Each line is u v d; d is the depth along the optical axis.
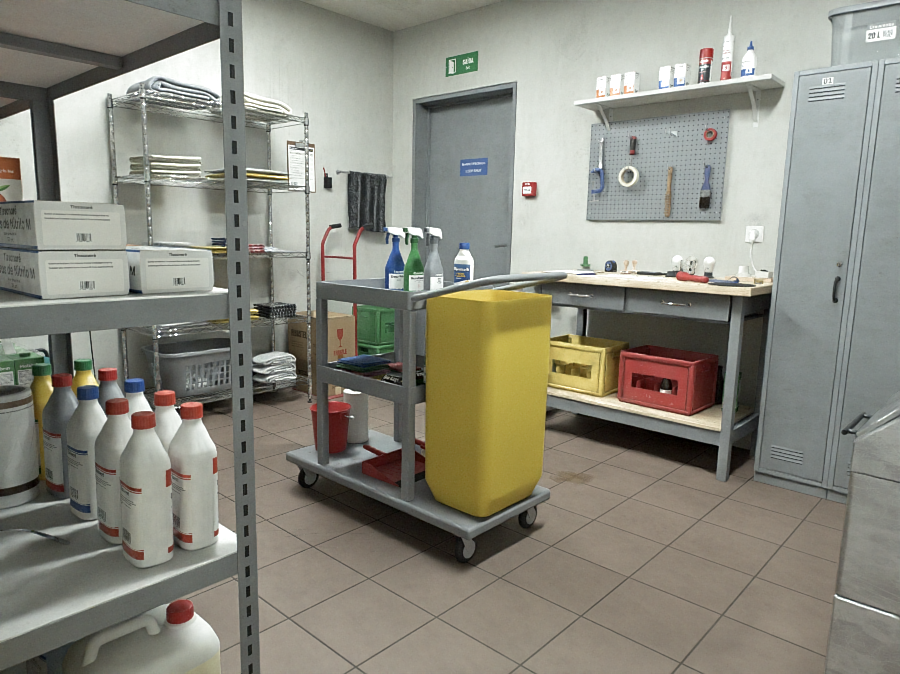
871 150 2.522
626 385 3.329
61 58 1.230
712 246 3.419
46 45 1.189
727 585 2.061
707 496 2.770
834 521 2.550
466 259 2.405
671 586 2.048
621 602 1.952
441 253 4.962
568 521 2.498
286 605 1.898
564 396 3.478
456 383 2.098
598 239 3.868
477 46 4.329
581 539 2.352
